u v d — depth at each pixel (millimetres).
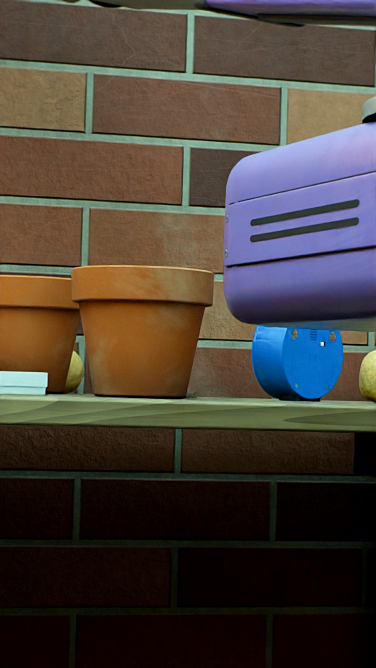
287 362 1459
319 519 1786
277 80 1786
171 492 1748
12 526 1707
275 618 1772
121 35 1745
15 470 1709
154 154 1751
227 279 811
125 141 1744
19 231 1715
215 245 1765
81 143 1733
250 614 1765
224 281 819
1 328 1495
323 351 1493
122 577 1733
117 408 1186
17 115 1717
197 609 1752
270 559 1772
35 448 1714
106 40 1742
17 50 1719
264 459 1773
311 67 1795
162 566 1744
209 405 1202
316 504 1786
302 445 1783
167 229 1753
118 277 1318
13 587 1706
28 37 1722
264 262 769
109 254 1737
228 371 1765
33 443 1714
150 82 1752
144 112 1750
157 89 1754
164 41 1757
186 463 1752
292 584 1777
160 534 1744
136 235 1745
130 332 1326
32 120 1721
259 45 1782
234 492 1764
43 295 1487
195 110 1763
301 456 1783
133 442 1739
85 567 1724
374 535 1801
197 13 1766
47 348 1503
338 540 1791
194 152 1762
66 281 1499
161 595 1743
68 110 1730
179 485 1750
